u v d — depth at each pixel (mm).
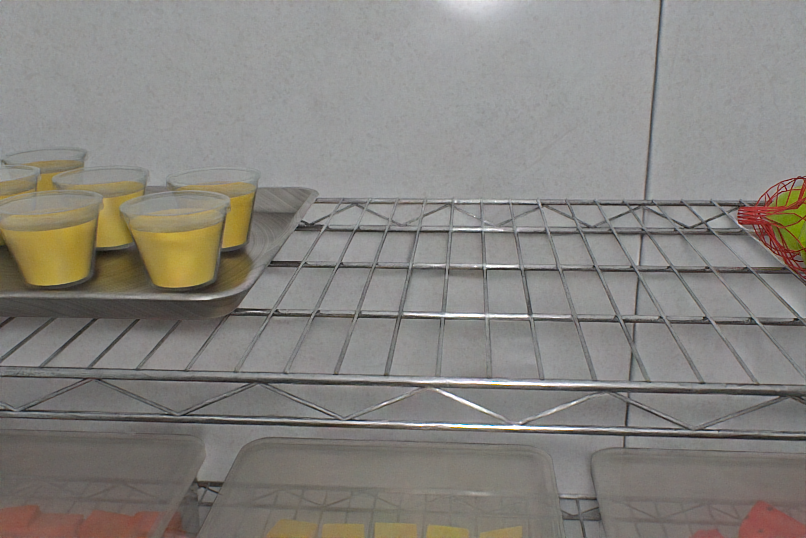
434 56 829
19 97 877
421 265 641
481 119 846
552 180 860
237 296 528
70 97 873
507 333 919
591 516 937
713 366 912
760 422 929
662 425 940
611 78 822
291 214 770
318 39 833
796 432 442
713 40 803
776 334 894
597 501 979
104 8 840
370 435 975
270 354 951
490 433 961
